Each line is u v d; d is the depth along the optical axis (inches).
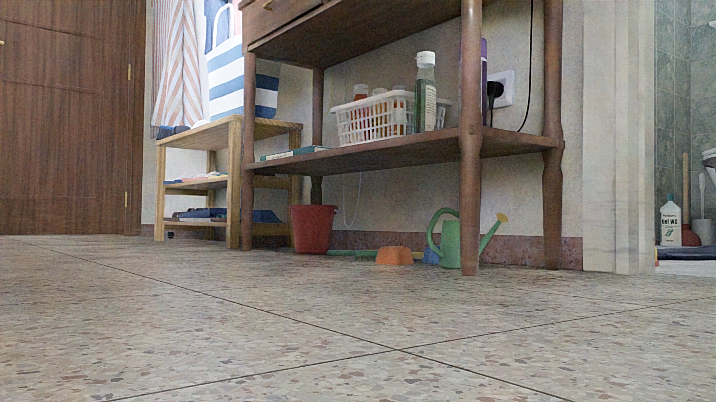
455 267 44.49
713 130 118.64
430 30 60.08
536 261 47.99
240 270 40.81
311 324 19.59
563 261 45.92
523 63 50.23
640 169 42.98
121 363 13.98
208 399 11.22
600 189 43.40
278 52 67.86
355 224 69.83
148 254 58.90
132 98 132.31
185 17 114.30
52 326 18.75
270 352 15.29
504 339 17.47
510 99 50.72
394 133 54.30
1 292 27.33
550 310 23.63
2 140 116.31
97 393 11.57
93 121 126.98
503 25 52.20
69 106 124.06
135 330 18.17
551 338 17.75
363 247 67.71
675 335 18.66
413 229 61.19
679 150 118.51
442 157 51.87
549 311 23.35
